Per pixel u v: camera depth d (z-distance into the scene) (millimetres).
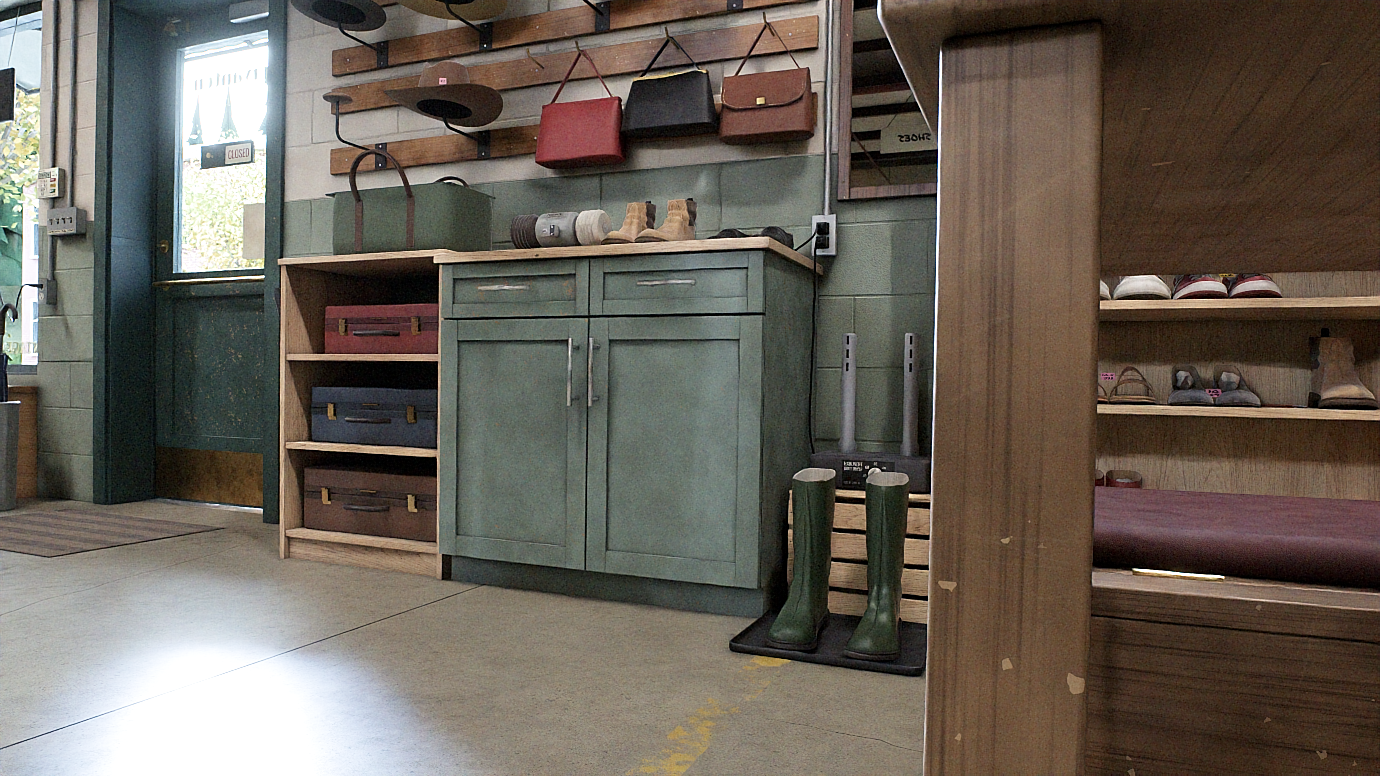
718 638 1892
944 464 191
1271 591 591
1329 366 1839
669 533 2098
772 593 2126
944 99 190
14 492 3451
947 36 190
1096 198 179
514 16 2825
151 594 2159
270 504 3246
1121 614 600
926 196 2336
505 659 1721
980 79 187
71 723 1344
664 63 2603
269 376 3238
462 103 2606
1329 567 608
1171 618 588
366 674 1614
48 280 3715
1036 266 183
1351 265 508
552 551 2214
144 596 2138
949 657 191
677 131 2538
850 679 1638
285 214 3221
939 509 192
